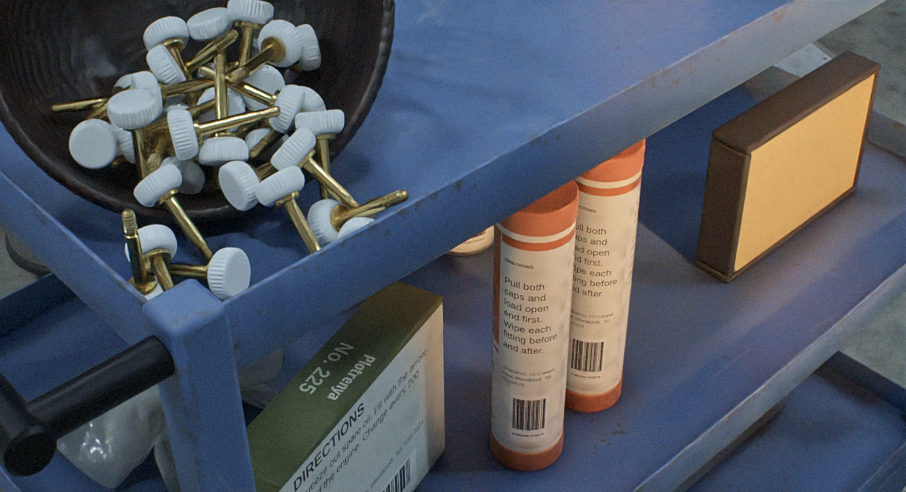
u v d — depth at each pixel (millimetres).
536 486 934
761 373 1031
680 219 1204
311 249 578
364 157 663
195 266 570
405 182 645
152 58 604
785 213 1149
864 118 1186
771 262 1150
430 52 756
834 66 1152
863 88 1155
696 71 694
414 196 635
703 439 931
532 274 835
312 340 1065
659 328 1077
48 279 1081
